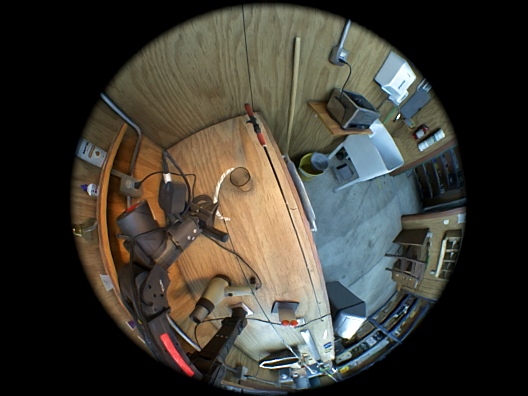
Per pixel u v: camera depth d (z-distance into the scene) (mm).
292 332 308
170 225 139
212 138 485
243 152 468
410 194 1399
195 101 321
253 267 387
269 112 562
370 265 1167
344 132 471
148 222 90
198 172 452
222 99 378
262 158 463
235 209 426
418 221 813
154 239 94
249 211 425
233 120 506
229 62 198
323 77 324
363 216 1313
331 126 474
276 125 699
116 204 145
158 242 101
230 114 491
